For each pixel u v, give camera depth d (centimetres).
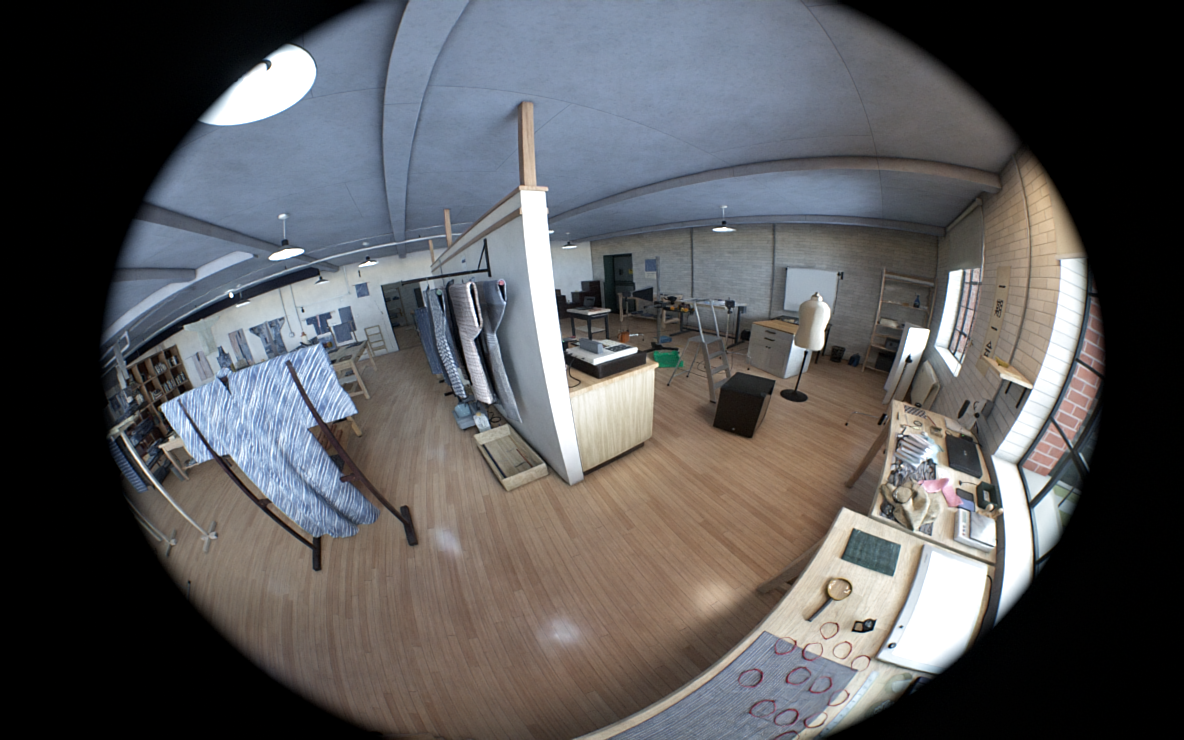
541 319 132.7
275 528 93.9
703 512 155.5
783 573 76.9
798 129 85.7
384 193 158.2
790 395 290.7
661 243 628.2
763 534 128.7
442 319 113.1
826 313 229.9
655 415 280.8
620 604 96.0
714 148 139.7
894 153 66.6
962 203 71.7
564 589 106.2
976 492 36.3
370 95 36.9
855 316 354.3
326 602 57.5
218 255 86.8
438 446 236.4
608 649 68.3
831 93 40.3
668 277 655.9
